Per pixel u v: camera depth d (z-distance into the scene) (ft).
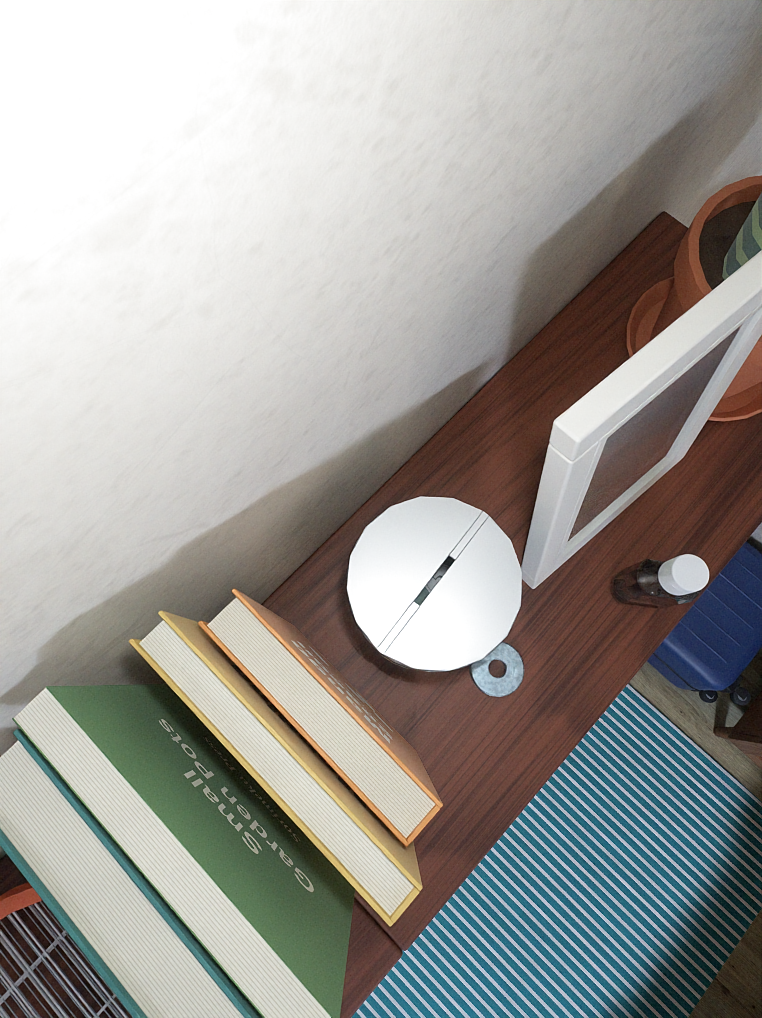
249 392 0.738
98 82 0.351
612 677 1.483
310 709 0.862
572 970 4.810
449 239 0.860
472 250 0.952
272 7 0.400
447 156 0.698
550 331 1.741
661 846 5.051
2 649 0.727
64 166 0.371
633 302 1.767
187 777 0.877
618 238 1.683
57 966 1.255
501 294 1.231
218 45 0.390
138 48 0.354
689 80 1.169
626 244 1.825
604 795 5.155
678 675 5.071
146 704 0.987
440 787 1.415
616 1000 4.757
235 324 0.618
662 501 1.604
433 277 0.912
